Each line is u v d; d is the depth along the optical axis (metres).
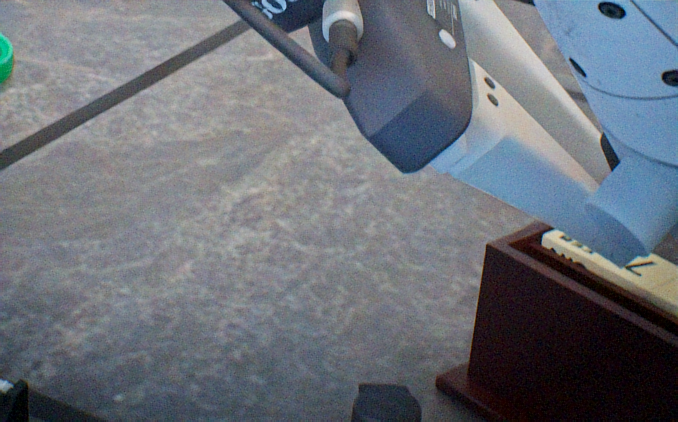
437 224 0.731
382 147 0.420
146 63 0.884
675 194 0.366
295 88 0.869
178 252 0.686
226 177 0.758
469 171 0.445
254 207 0.732
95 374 0.593
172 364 0.604
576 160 0.521
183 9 0.971
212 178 0.756
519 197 0.460
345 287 0.670
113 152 0.774
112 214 0.714
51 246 0.682
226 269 0.676
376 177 0.772
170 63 0.886
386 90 0.420
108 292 0.650
